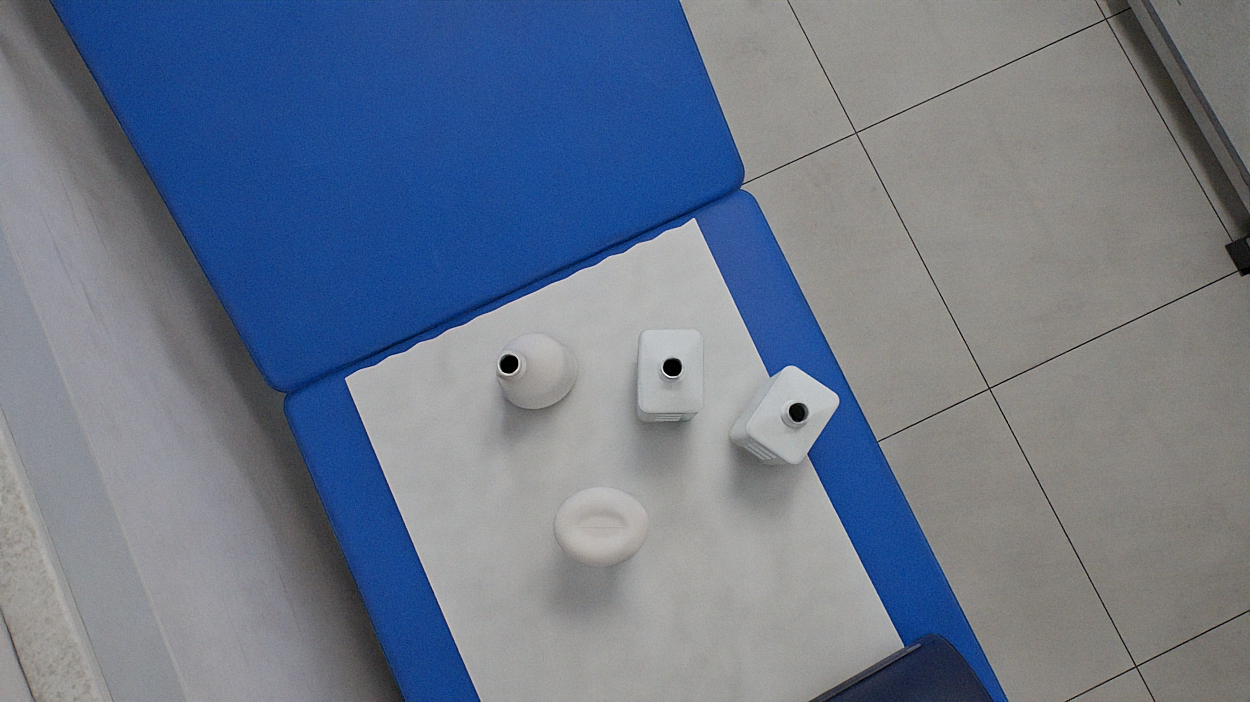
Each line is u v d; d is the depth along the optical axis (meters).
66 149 1.106
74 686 0.651
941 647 1.060
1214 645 1.751
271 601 1.089
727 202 1.187
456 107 1.103
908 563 1.126
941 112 1.890
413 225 1.120
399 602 1.111
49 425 0.735
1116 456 1.798
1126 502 1.786
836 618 1.112
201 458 1.079
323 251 1.109
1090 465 1.795
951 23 1.917
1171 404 1.813
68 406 0.773
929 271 1.844
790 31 1.911
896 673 1.055
